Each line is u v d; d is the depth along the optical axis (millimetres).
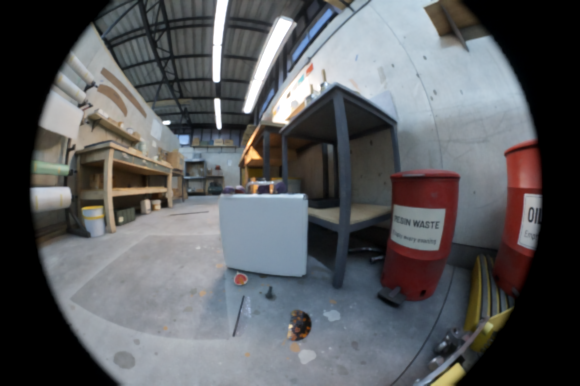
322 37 1109
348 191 453
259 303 398
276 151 1622
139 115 1557
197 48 2119
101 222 530
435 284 245
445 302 177
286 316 340
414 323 182
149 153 2234
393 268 374
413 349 101
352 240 956
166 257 596
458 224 338
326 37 1049
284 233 557
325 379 112
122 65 1156
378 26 477
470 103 195
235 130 6944
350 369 125
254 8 1341
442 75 281
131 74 1718
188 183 5998
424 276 265
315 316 333
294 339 245
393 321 229
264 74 1886
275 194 575
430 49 257
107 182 611
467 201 300
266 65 1656
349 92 454
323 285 496
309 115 633
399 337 163
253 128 4637
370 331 226
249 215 578
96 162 550
